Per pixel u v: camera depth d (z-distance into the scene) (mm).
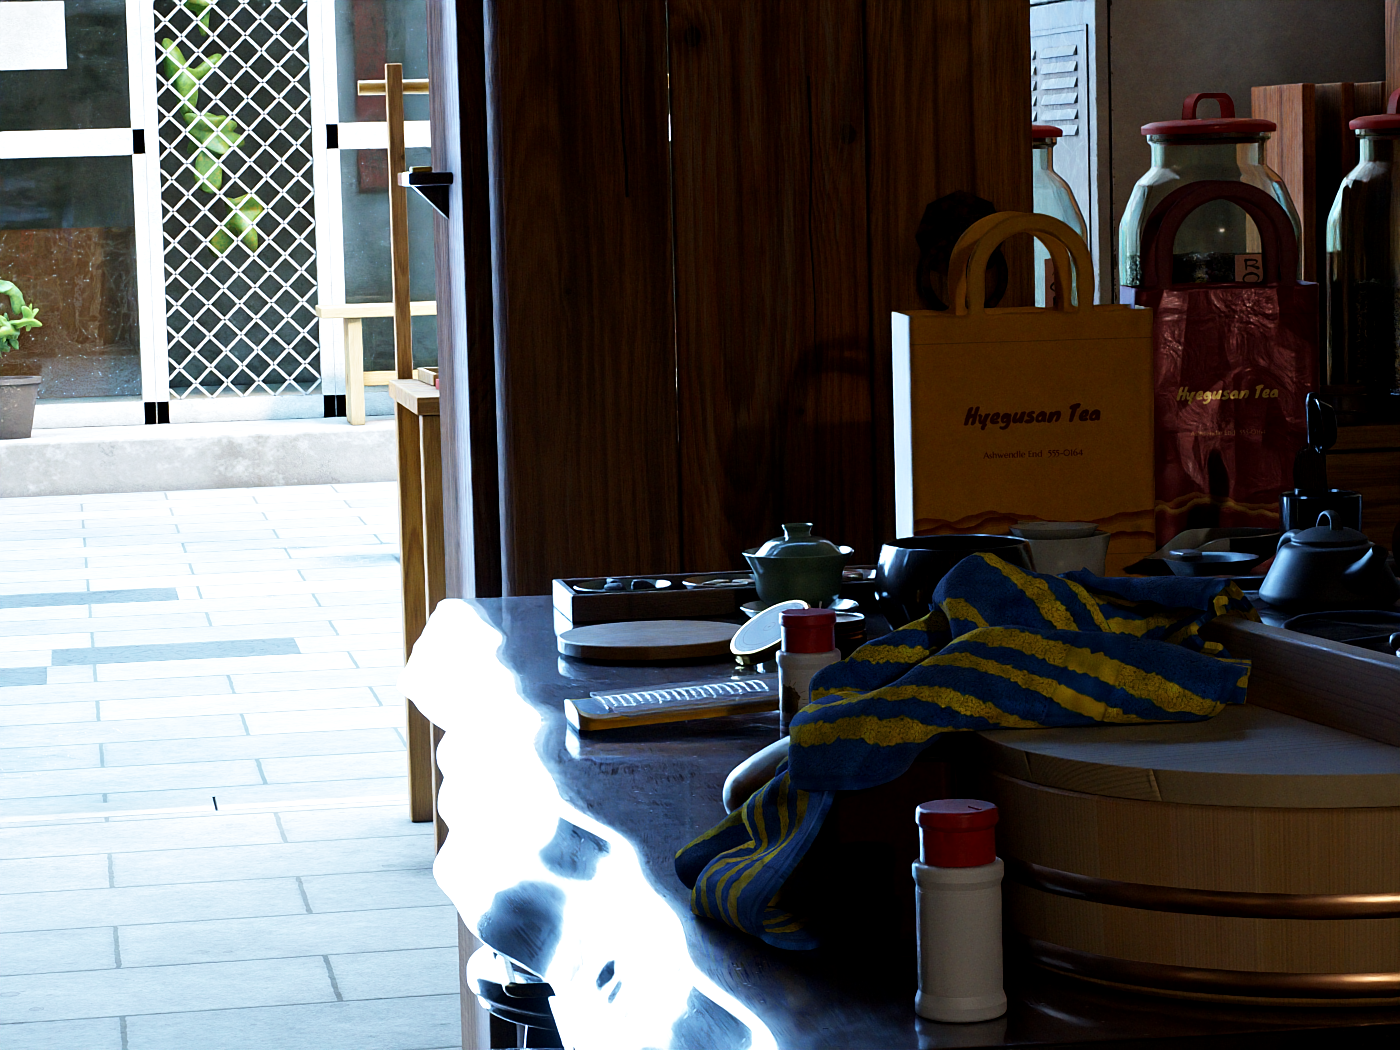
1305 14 4870
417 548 6236
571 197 3889
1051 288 4090
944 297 3915
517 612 3129
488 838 2302
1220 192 3185
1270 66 4868
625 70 3877
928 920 1615
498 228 3894
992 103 3895
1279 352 3200
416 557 6237
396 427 6223
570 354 3906
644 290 3902
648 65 3877
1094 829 1654
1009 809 1709
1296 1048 1587
